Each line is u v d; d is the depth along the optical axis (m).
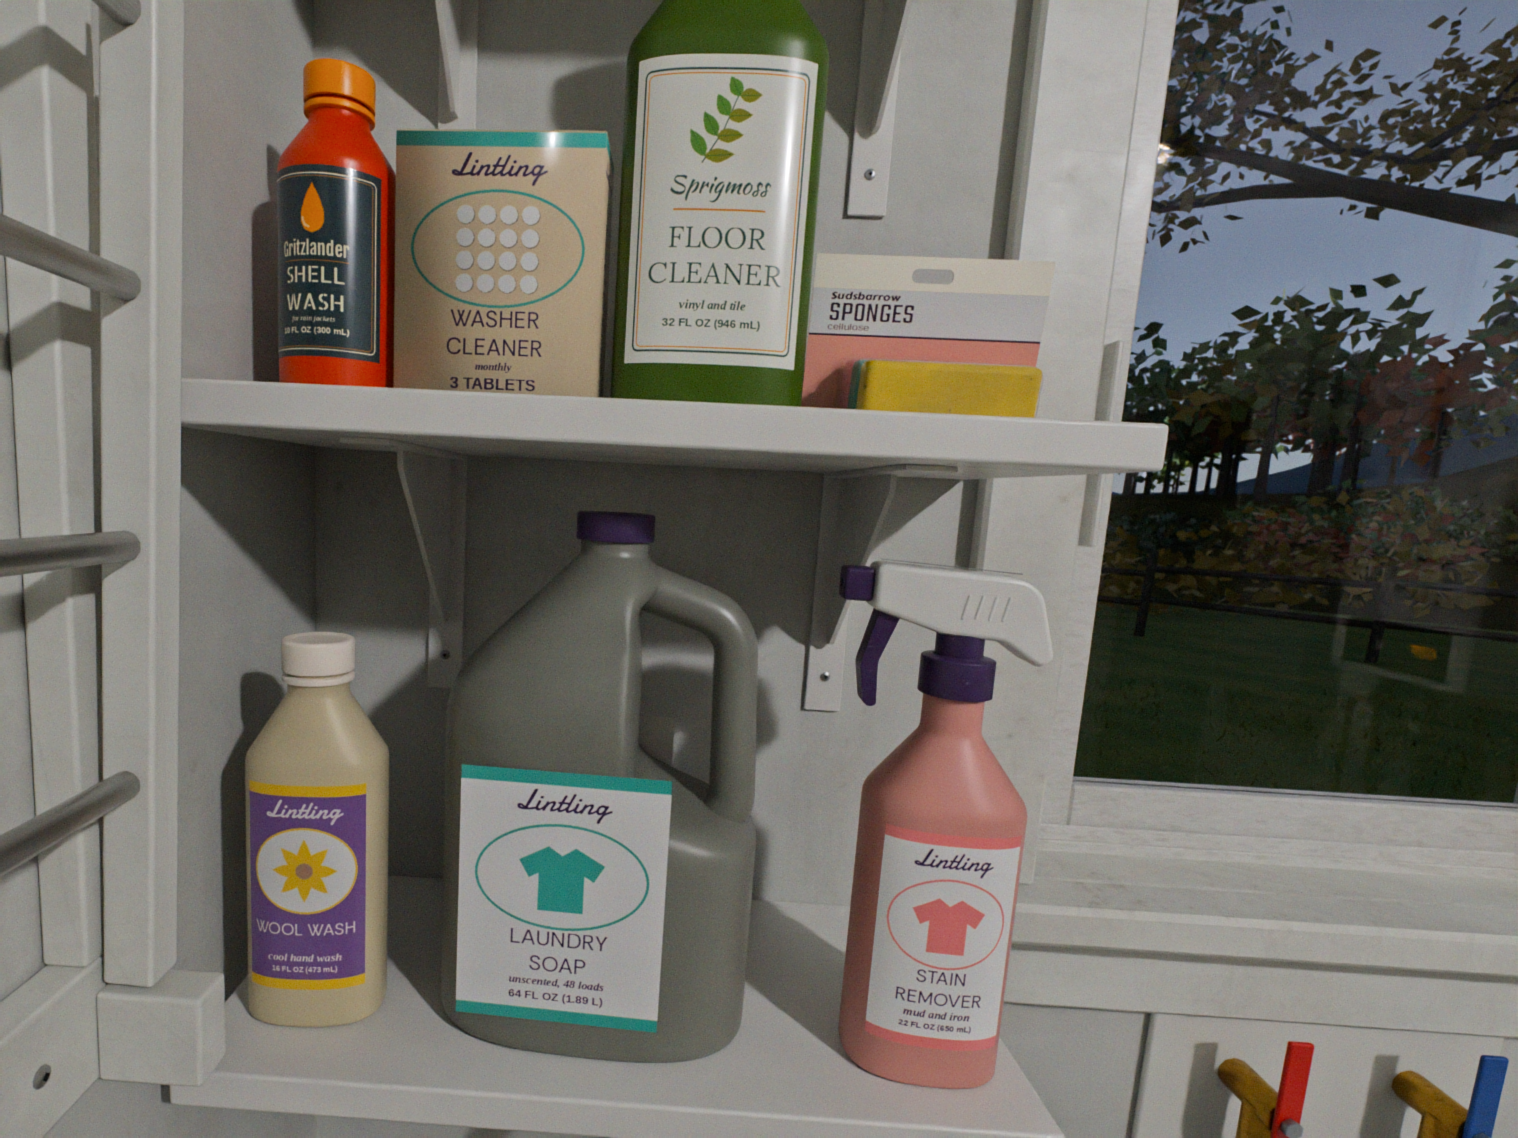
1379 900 0.546
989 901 0.371
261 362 0.452
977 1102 0.380
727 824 0.403
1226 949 0.508
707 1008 0.390
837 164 0.495
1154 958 0.544
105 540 0.266
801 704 0.543
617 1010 0.385
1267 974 0.542
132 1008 0.308
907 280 0.425
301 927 0.397
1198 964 0.543
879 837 0.381
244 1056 0.385
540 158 0.387
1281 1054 0.557
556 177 0.388
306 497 0.522
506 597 0.541
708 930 0.384
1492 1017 0.540
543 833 0.376
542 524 0.533
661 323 0.388
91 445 0.290
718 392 0.389
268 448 0.466
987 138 0.489
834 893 0.561
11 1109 0.269
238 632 0.442
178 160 0.278
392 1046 0.397
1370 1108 0.560
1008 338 0.430
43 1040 0.282
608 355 0.516
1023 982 0.550
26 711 0.291
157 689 0.294
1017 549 0.505
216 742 0.425
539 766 0.373
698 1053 0.393
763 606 0.535
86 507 0.289
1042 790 0.526
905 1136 0.364
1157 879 0.558
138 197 0.267
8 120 0.261
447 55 0.463
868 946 0.389
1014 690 0.518
